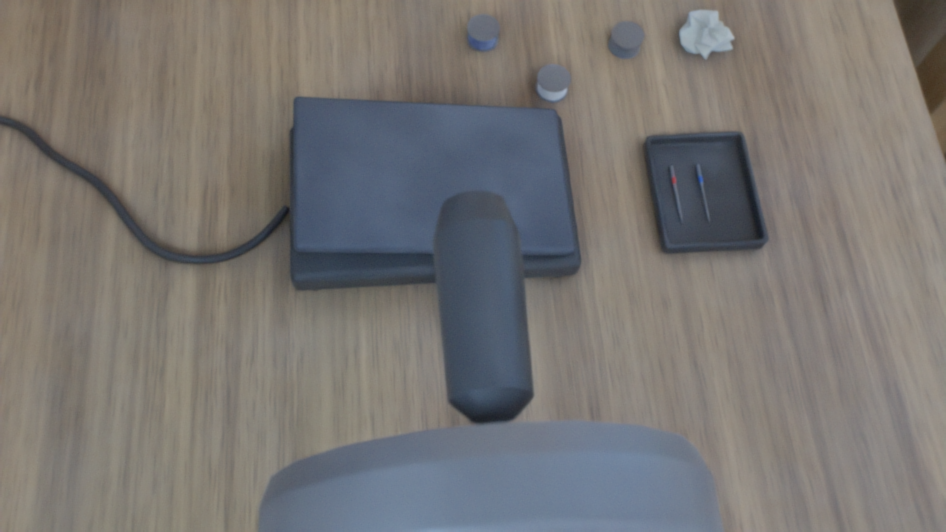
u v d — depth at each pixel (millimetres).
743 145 555
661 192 547
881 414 501
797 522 476
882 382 508
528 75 581
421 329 509
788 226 545
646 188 551
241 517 465
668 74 586
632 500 217
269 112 562
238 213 534
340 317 510
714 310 521
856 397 504
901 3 1017
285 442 481
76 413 483
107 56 573
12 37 576
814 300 526
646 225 541
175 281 515
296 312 510
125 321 504
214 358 498
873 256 539
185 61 574
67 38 577
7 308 505
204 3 593
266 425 484
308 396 491
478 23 582
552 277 525
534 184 510
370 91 571
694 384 503
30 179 537
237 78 571
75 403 485
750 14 607
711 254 535
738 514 476
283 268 521
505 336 229
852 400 503
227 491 470
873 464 490
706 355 510
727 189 550
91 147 547
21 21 581
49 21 582
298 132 494
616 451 221
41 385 488
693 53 593
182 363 496
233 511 466
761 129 572
